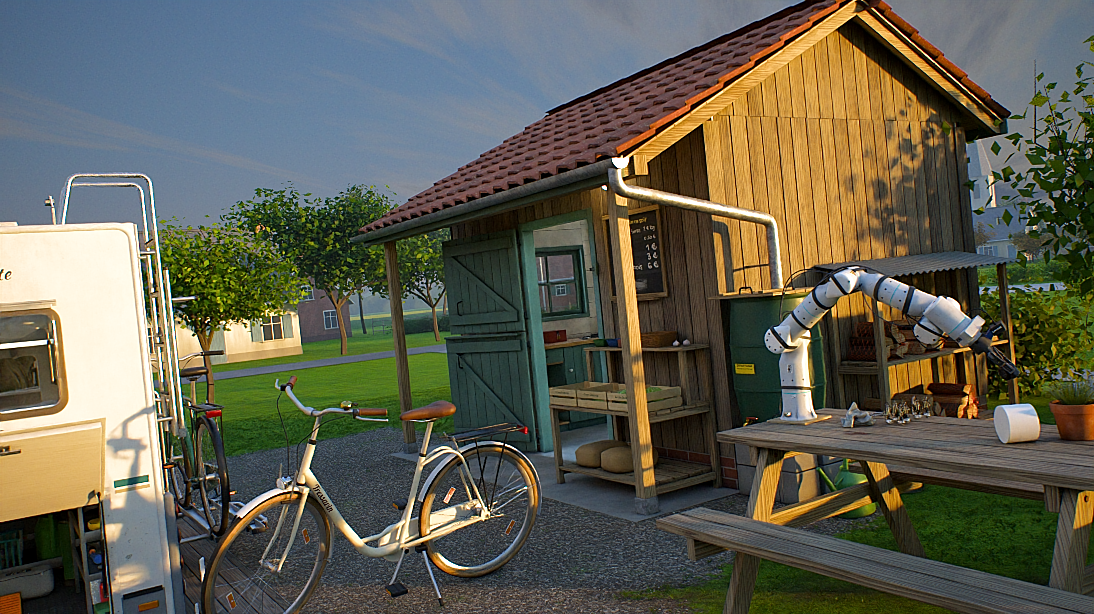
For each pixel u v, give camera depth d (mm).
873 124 6695
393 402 13240
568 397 6449
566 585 4269
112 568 4225
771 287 5718
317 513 4081
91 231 4239
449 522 4456
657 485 6145
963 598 2503
